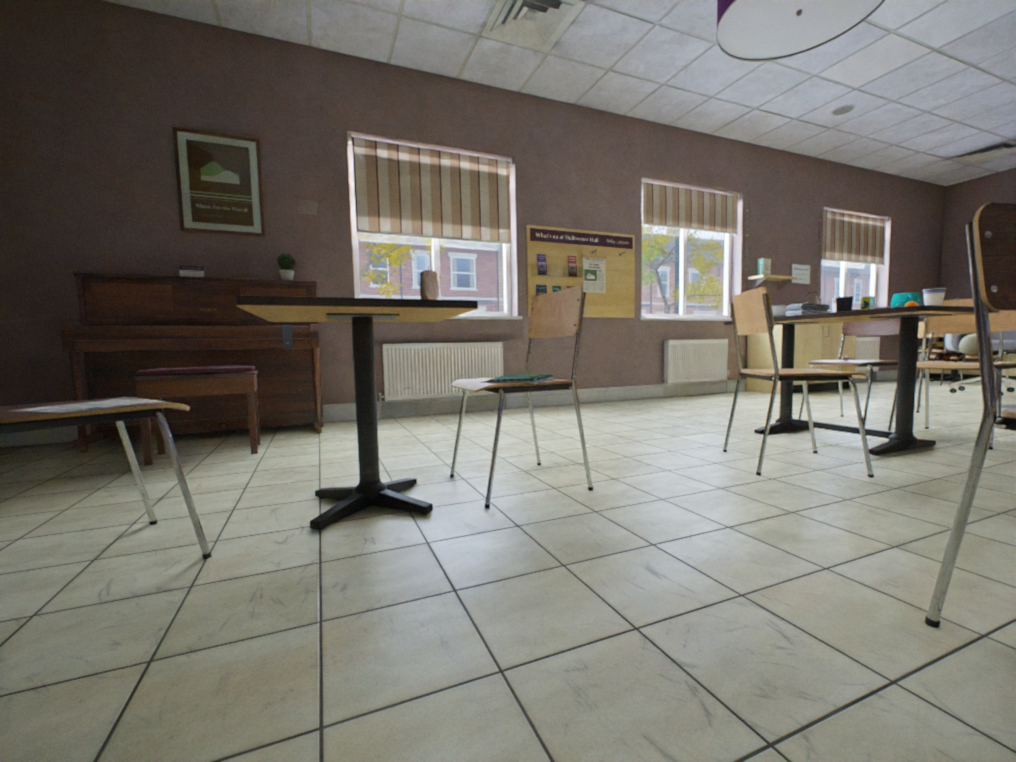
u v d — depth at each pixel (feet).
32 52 9.656
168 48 10.546
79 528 5.039
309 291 11.090
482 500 5.703
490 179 13.899
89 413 3.621
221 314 10.410
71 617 3.309
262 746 2.187
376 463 5.548
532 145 14.239
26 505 5.871
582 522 4.916
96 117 10.131
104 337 8.977
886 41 11.917
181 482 4.059
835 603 3.289
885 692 2.444
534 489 6.107
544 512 5.240
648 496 5.726
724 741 2.162
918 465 6.903
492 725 2.282
